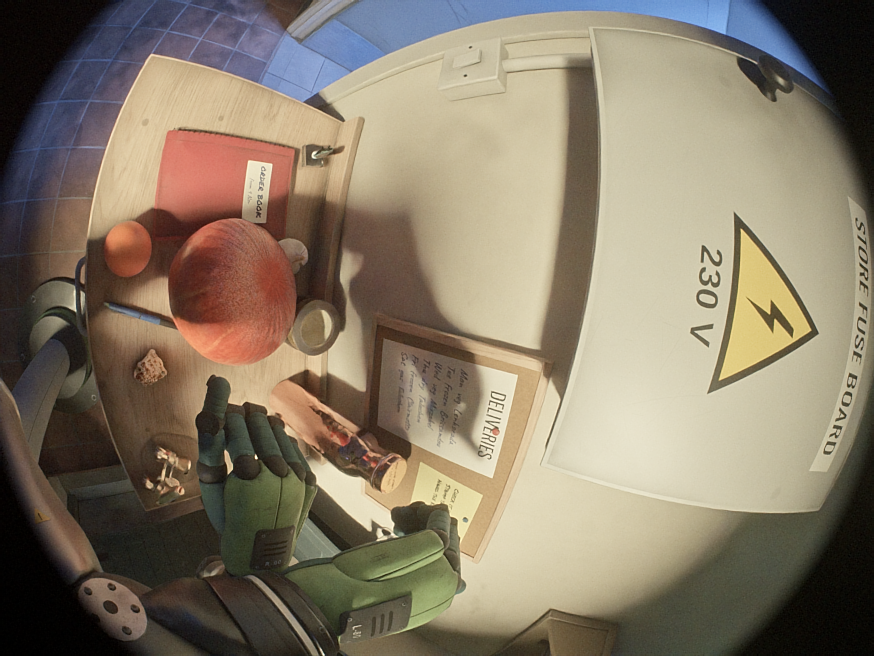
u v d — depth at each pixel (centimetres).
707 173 8.9
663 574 16.5
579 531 24.5
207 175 25.1
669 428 11.1
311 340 41.7
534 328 27.9
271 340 26.5
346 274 43.5
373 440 34.2
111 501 42.2
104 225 14.9
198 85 18.4
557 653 15.5
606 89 11.3
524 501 28.6
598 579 21.9
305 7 68.3
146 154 17.0
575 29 18.7
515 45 25.0
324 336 40.7
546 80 23.9
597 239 13.2
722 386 9.2
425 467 34.9
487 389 29.5
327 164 41.9
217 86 20.9
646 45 8.5
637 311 12.3
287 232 39.5
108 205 14.7
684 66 7.4
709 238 9.5
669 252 11.0
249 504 11.2
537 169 26.3
